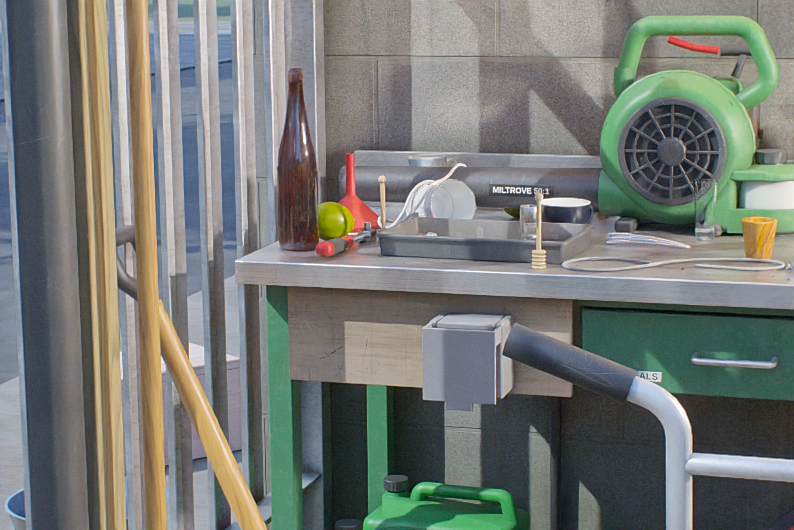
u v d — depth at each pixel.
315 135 3.245
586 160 3.164
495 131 3.225
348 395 3.395
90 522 2.238
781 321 2.580
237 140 3.054
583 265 2.679
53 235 2.110
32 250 2.113
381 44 3.258
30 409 2.156
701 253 2.768
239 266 2.755
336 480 3.433
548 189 3.004
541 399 3.287
